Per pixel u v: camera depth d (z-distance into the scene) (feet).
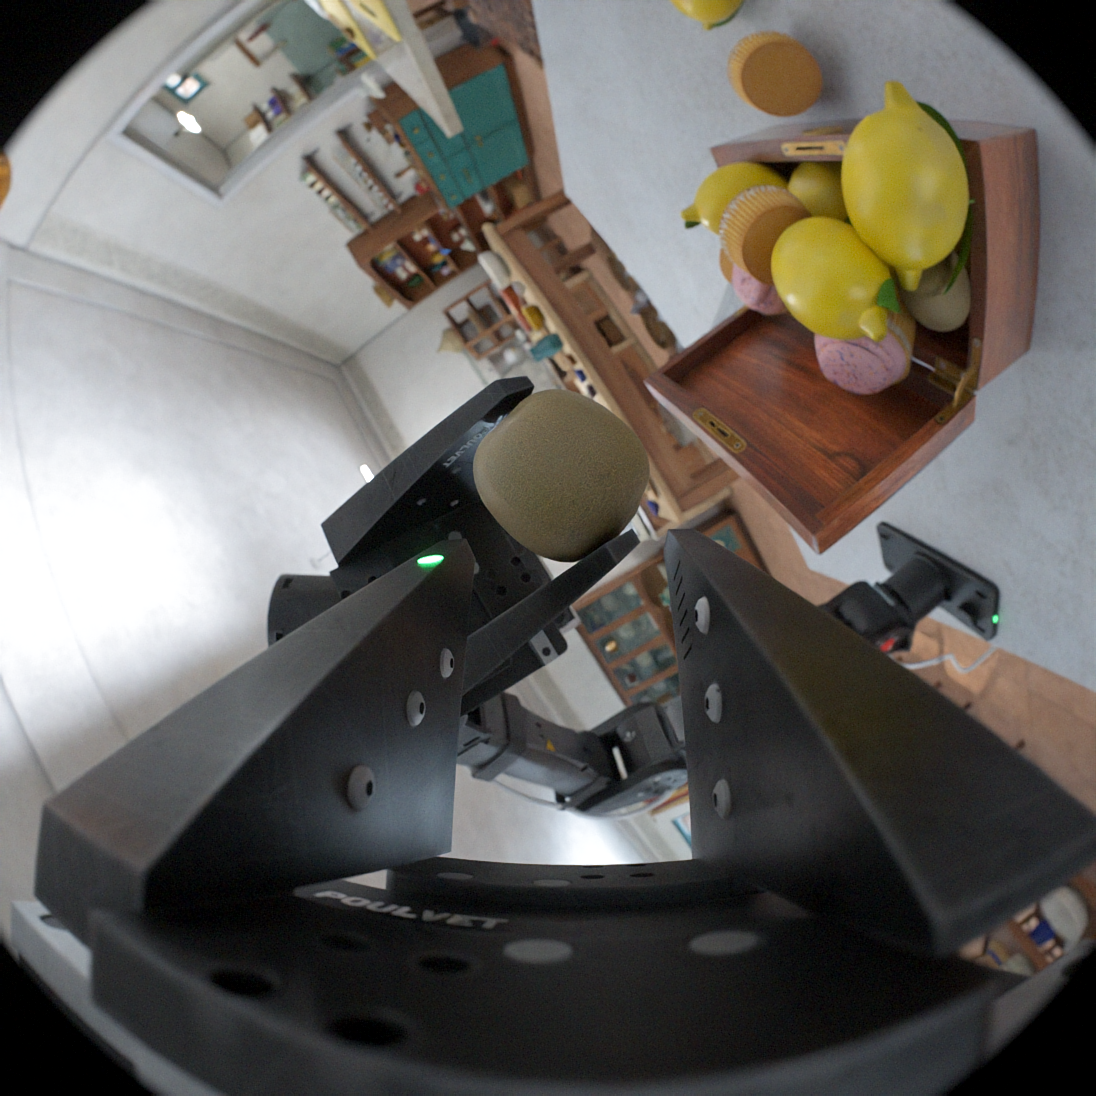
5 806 1.718
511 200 11.372
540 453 0.365
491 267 6.710
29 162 2.149
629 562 15.510
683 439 8.025
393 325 15.250
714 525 13.660
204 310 8.573
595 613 14.884
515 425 0.381
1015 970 1.588
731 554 0.266
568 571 0.392
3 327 3.000
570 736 1.288
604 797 1.287
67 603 3.505
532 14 1.481
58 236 3.729
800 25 0.417
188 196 5.400
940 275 0.431
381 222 9.717
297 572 8.414
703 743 0.231
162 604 5.014
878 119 0.298
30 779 2.139
